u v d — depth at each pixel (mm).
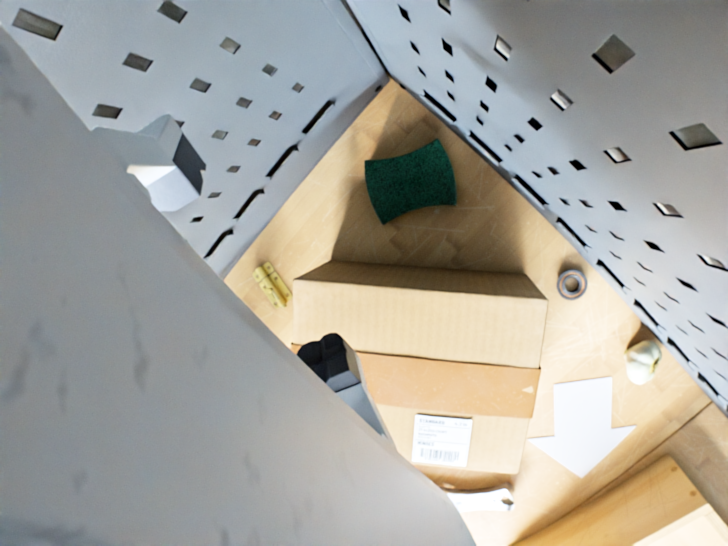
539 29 98
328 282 373
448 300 353
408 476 98
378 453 85
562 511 485
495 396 356
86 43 131
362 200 475
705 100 67
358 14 257
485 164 441
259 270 504
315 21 243
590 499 475
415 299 358
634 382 416
